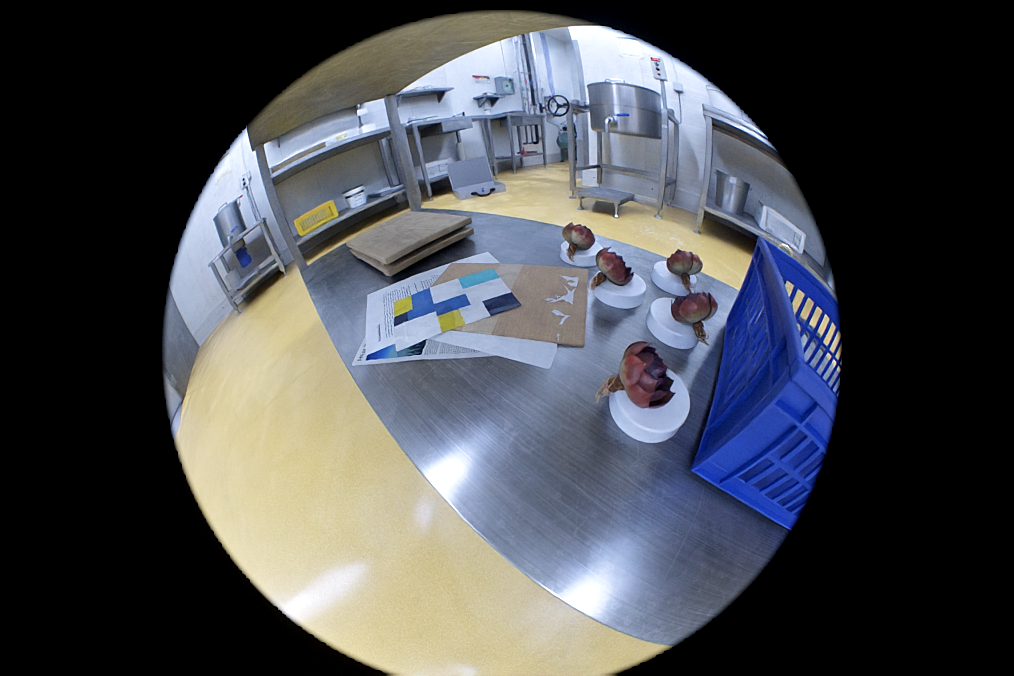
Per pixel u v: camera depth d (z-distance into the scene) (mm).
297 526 361
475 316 390
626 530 171
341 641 162
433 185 2740
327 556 324
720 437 169
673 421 211
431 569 327
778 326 121
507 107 2720
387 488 442
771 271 144
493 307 400
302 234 1572
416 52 285
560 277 441
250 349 904
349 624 211
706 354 287
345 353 380
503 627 243
